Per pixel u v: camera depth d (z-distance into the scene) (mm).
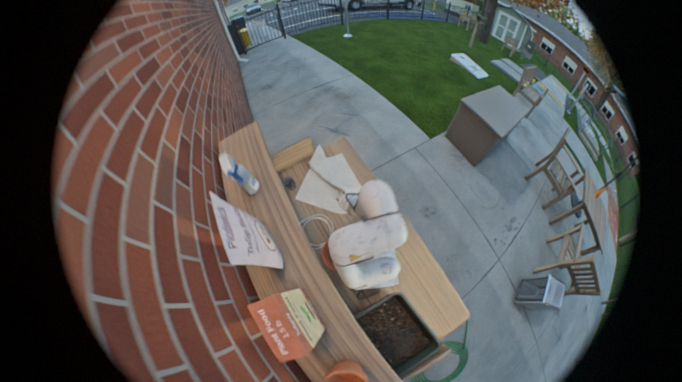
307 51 3431
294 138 2117
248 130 658
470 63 2951
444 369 867
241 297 352
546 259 1148
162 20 234
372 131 2089
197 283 241
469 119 1533
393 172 1823
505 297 1101
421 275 714
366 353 308
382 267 482
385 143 1997
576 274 533
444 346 469
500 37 5495
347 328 345
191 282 226
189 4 505
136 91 186
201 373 95
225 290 312
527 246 1290
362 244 347
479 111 1394
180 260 229
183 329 136
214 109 808
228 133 936
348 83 2599
